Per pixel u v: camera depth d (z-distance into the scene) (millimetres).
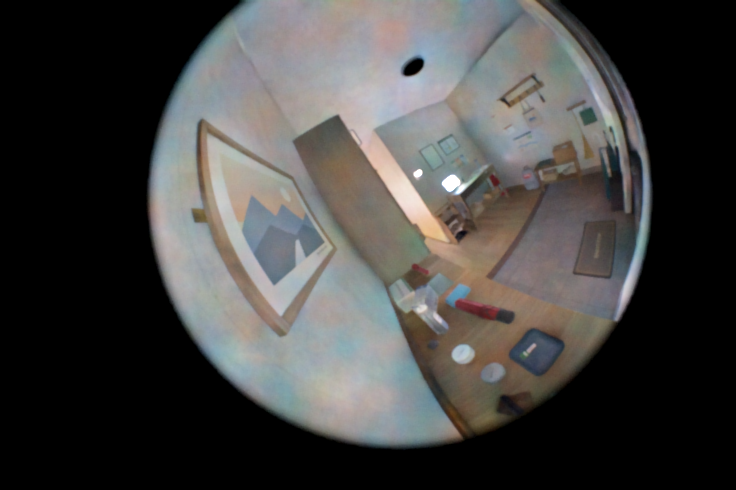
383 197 1002
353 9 426
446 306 517
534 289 841
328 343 143
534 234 1381
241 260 103
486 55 1523
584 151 1026
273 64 492
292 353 80
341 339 175
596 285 322
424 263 962
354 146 986
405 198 3302
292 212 338
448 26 840
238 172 168
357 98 1463
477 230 2449
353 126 2010
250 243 135
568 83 759
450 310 484
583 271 521
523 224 1688
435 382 202
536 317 226
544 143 1670
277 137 550
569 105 945
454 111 2975
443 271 760
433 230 2965
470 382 165
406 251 1003
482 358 223
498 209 2540
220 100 130
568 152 1177
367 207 970
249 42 228
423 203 2597
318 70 802
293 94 853
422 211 2872
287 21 279
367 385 107
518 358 152
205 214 75
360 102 1570
